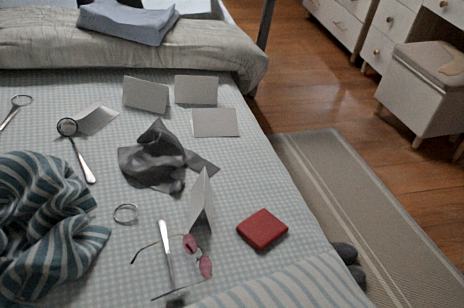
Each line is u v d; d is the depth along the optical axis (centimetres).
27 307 91.3
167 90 147.1
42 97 149.0
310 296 89.4
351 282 97.2
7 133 132.7
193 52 165.6
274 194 127.7
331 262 100.5
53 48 152.9
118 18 167.4
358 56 326.7
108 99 143.8
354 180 217.8
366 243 187.5
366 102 278.1
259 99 265.7
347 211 200.6
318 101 272.3
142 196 120.1
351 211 200.9
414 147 241.7
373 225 196.0
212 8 301.5
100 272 100.9
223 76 176.0
